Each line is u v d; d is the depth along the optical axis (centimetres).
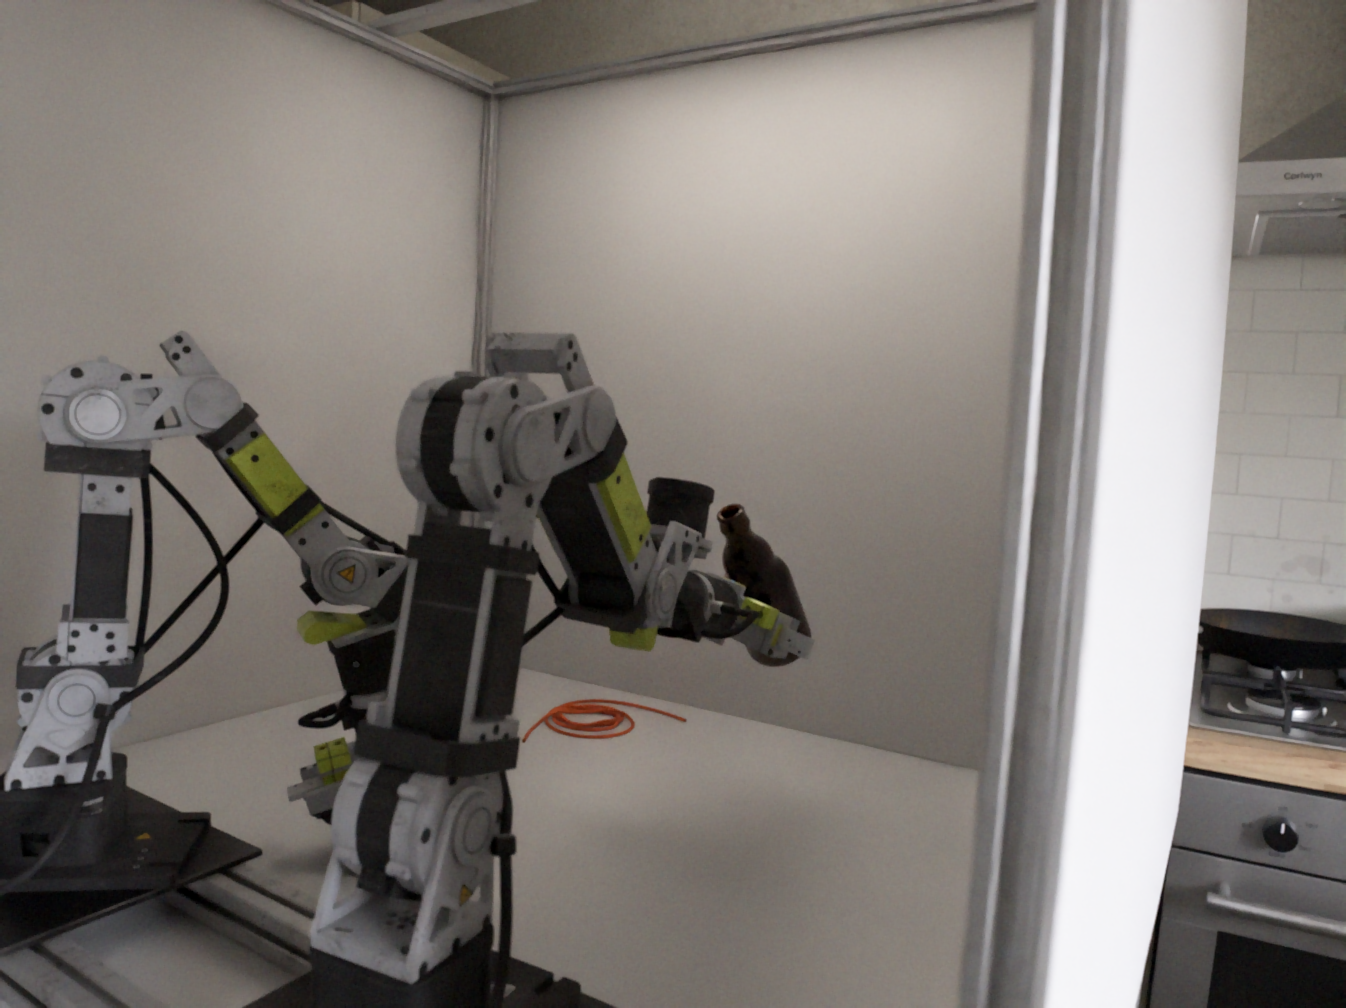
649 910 84.4
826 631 134.3
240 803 101.8
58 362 105.9
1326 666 144.5
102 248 108.9
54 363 105.5
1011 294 119.0
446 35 260.2
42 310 103.9
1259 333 170.3
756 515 139.1
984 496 122.0
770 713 139.4
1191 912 125.1
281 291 130.1
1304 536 168.4
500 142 160.7
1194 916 124.9
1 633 103.0
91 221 107.5
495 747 56.7
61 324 105.8
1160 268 34.7
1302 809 118.2
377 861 53.3
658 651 149.1
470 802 54.6
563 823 101.8
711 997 71.8
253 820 97.8
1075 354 25.5
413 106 146.9
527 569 58.8
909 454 126.9
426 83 148.7
